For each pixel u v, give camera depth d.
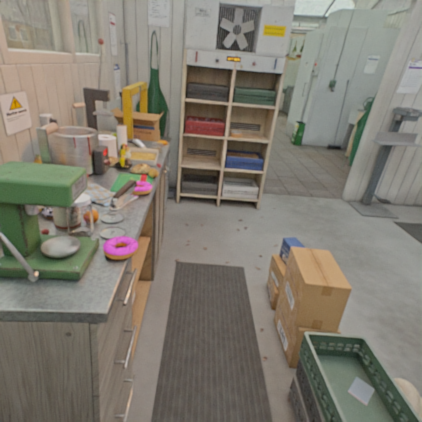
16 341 0.801
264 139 3.284
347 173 5.143
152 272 2.104
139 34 3.234
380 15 6.208
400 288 2.495
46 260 0.884
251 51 2.999
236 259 2.623
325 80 6.263
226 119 3.208
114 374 1.071
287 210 3.622
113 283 0.863
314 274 1.593
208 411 1.493
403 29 3.293
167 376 1.624
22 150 1.479
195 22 2.897
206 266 2.479
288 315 1.779
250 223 3.242
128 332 1.269
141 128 2.562
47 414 0.918
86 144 1.498
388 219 3.641
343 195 4.086
